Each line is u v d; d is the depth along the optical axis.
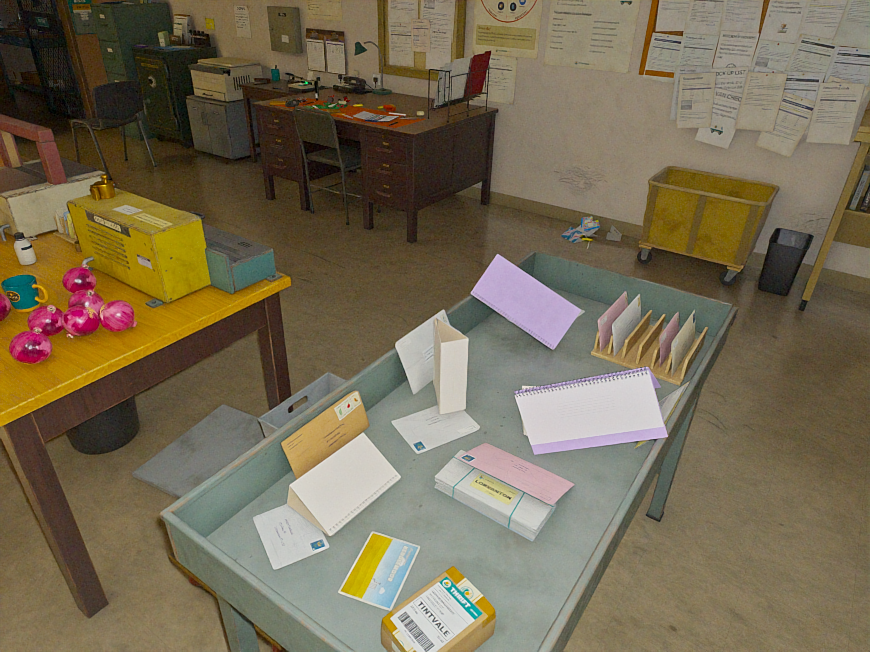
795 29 3.458
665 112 4.058
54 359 1.570
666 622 1.843
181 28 6.298
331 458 1.280
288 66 5.844
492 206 5.058
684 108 3.934
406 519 1.229
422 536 1.193
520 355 1.763
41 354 1.522
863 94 3.391
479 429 1.475
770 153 3.802
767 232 3.998
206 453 2.405
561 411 1.340
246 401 2.729
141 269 1.826
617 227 4.581
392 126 4.091
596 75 4.218
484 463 1.314
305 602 1.064
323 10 5.330
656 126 4.127
